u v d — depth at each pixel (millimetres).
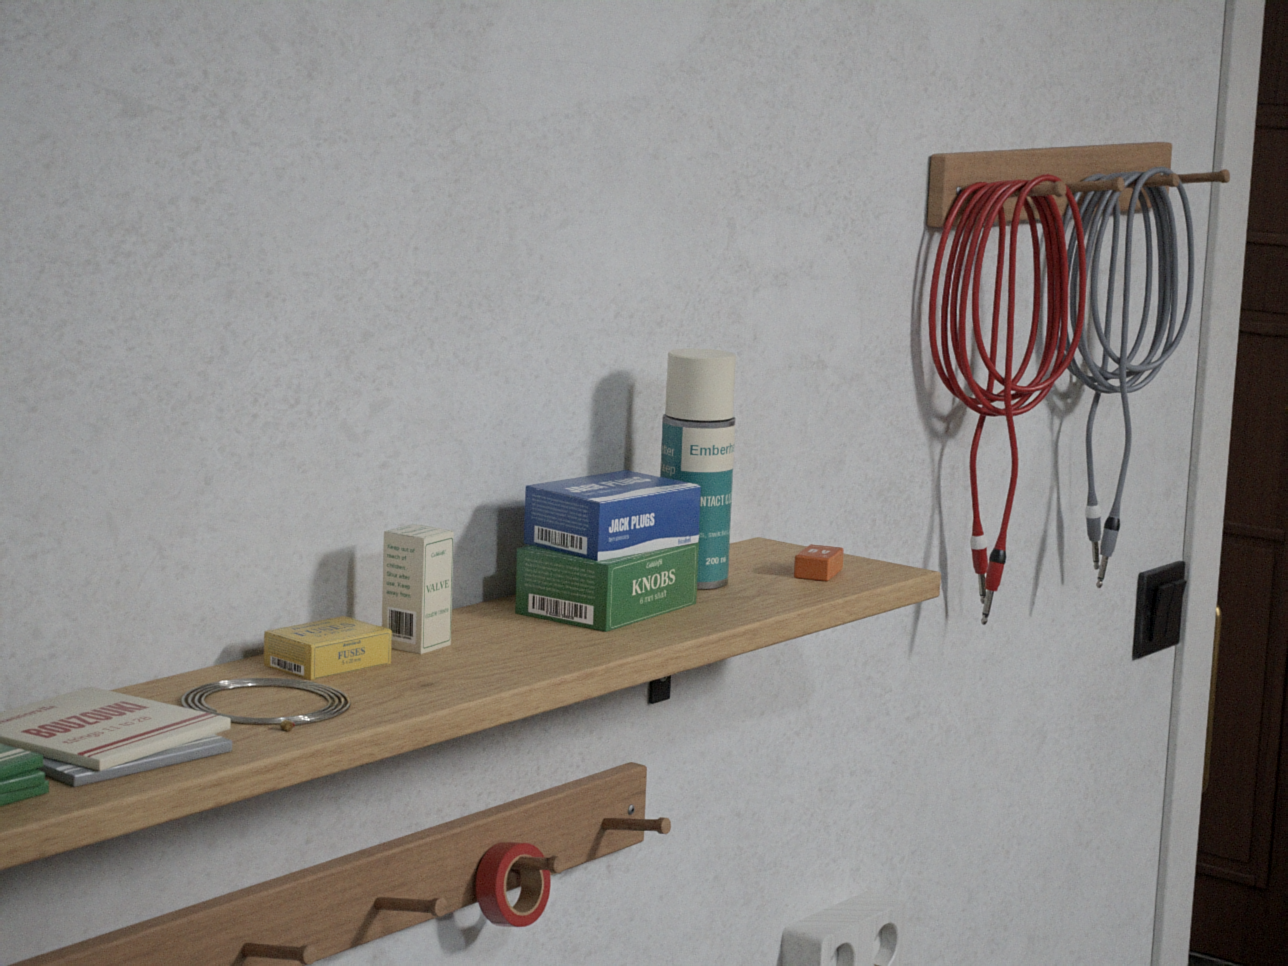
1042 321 2442
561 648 1757
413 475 1806
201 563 1665
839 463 2213
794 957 2243
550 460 1918
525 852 1897
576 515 1816
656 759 2071
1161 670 2736
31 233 1525
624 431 1981
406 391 1789
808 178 2119
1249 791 4945
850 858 2315
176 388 1628
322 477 1738
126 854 1651
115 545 1608
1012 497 2296
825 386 2180
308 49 1673
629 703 2034
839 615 1928
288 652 1667
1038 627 2519
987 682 2458
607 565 1797
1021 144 2368
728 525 1944
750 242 2070
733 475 2097
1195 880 5042
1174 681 2758
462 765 1890
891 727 2337
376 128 1731
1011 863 2544
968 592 2408
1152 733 2740
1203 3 2599
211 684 1630
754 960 2220
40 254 1532
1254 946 4984
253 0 1632
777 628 1868
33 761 1405
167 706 1535
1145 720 2724
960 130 2286
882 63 2178
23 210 1518
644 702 2048
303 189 1687
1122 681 2671
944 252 2294
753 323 2089
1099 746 2652
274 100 1657
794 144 2098
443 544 1732
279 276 1682
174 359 1623
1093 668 2618
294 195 1682
